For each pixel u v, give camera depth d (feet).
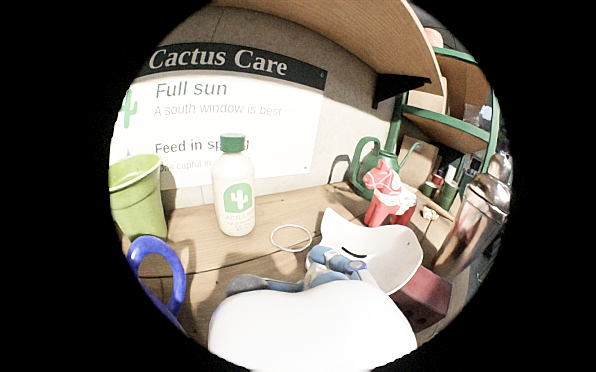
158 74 0.329
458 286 0.374
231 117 0.691
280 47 0.659
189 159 0.629
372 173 0.730
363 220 0.933
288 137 0.958
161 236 0.401
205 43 0.409
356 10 0.388
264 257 0.561
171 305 0.164
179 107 0.492
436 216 0.992
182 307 0.229
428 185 1.669
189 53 0.386
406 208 0.760
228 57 0.526
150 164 0.431
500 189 0.239
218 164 0.502
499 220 0.222
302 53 0.751
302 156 1.092
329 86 0.983
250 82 0.664
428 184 1.689
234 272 0.453
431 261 0.583
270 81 0.725
